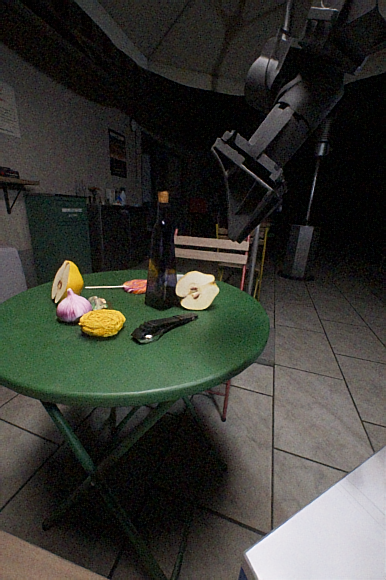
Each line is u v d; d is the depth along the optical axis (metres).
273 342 1.674
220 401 1.215
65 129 2.682
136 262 3.786
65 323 0.445
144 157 5.854
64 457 0.908
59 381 0.302
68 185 2.833
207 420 1.102
